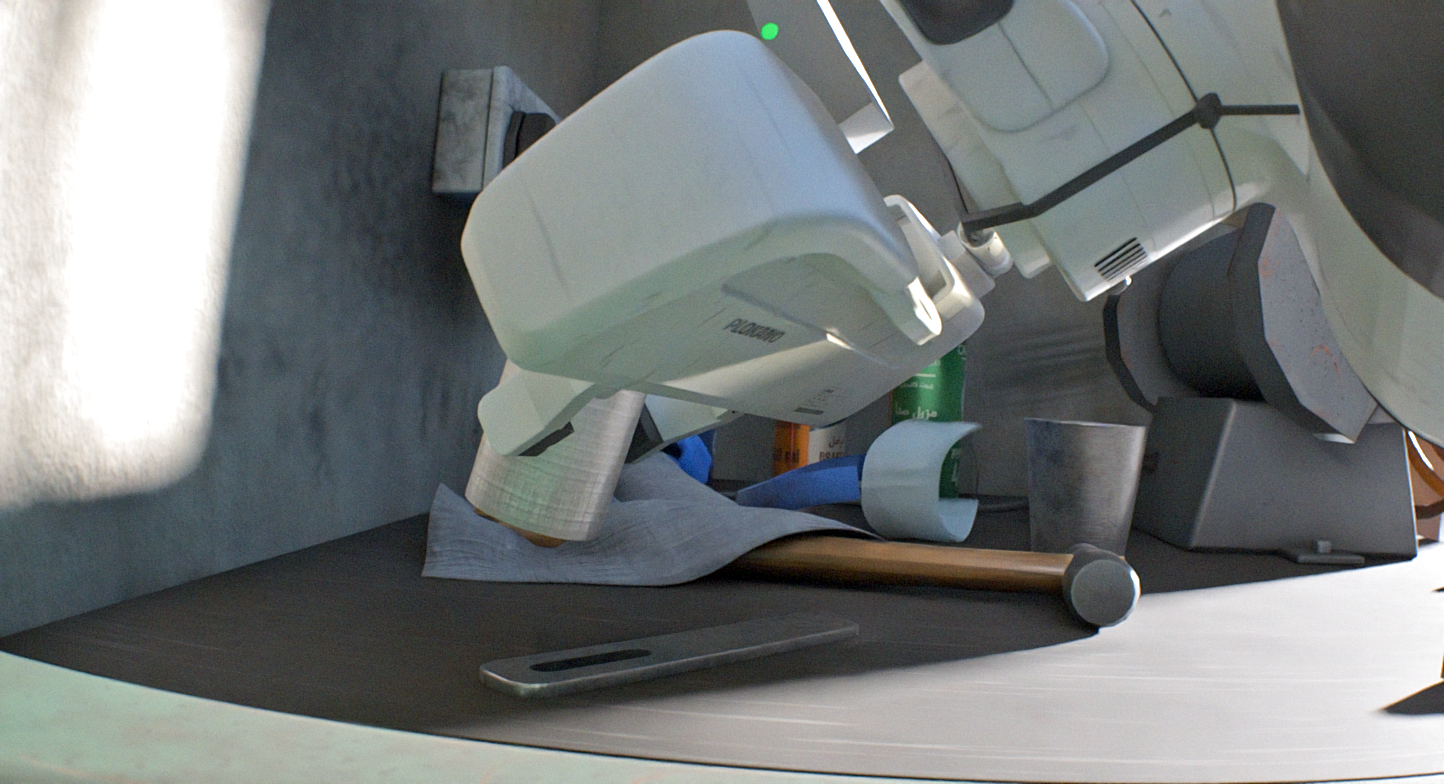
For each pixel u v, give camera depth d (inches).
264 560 17.70
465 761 5.44
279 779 4.85
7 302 11.15
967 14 8.45
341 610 14.51
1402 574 22.49
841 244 8.02
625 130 7.85
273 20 17.11
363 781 4.99
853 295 10.62
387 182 22.99
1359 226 6.26
